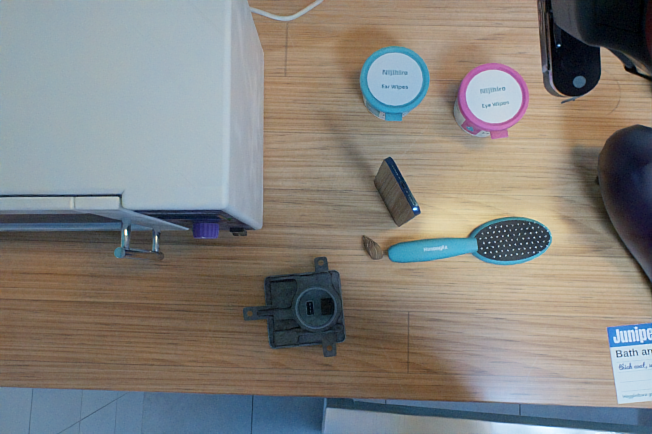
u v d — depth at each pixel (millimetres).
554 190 688
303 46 715
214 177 446
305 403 1532
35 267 685
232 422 1528
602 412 1519
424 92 643
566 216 684
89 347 672
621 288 673
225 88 456
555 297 672
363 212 688
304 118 703
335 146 698
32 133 452
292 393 663
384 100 645
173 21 462
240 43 514
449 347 667
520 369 663
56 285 682
